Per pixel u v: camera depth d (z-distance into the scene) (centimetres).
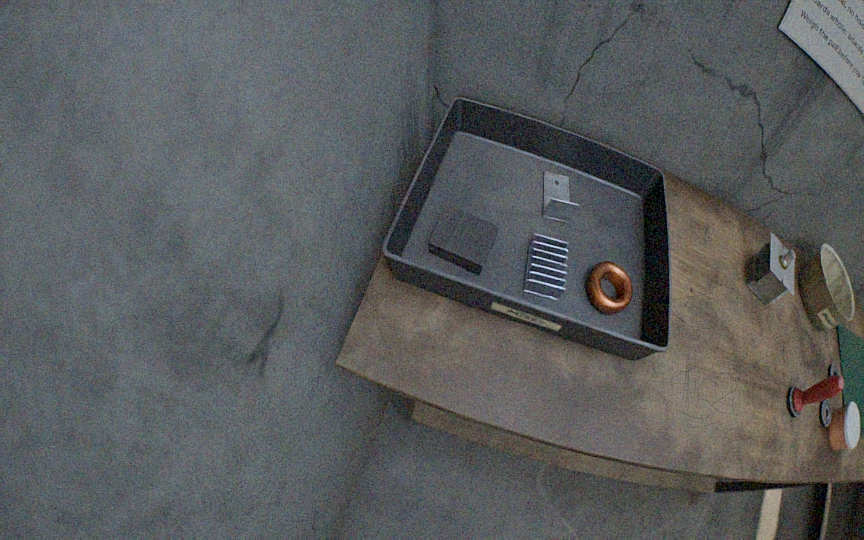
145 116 13.4
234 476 30.5
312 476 57.2
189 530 22.4
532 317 40.7
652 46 41.6
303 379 44.6
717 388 39.1
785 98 33.4
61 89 7.6
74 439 10.8
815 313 41.5
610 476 92.2
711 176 54.1
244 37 18.4
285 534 48.4
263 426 35.7
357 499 103.2
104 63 9.5
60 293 10.1
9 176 6.0
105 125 10.9
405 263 39.9
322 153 34.3
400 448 112.4
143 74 12.2
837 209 38.5
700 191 56.7
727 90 39.7
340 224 44.0
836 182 35.3
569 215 49.4
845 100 24.3
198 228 20.3
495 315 44.5
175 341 20.0
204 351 23.6
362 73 36.5
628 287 43.4
